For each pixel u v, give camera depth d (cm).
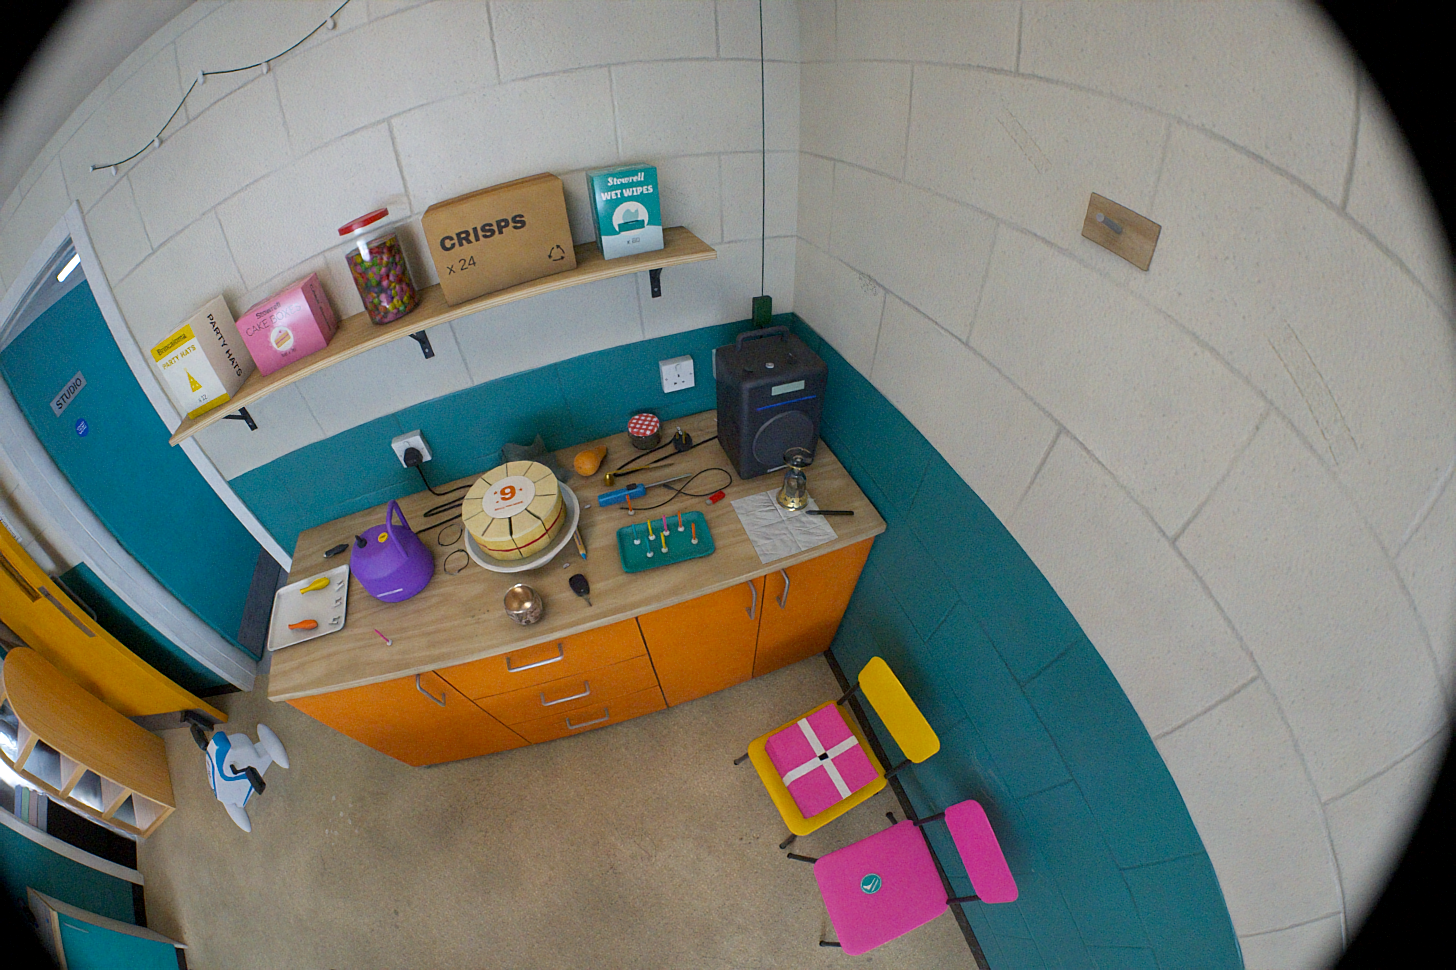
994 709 79.5
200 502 148.9
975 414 70.7
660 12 60.4
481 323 98.1
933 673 101.1
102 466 83.8
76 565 70.9
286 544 115.8
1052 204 41.7
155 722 121.1
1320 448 16.3
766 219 102.2
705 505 113.9
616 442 131.6
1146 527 42.2
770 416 105.0
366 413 101.0
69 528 63.9
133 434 104.1
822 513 108.9
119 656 86.9
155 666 120.7
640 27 62.1
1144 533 42.6
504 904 110.4
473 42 54.4
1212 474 31.2
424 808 132.1
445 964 90.7
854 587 130.9
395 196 70.6
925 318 75.3
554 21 56.5
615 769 146.5
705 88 75.3
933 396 80.2
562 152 77.5
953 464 79.9
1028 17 27.7
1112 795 47.2
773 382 98.5
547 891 115.2
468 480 124.9
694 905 112.7
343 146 58.2
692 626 113.6
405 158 66.1
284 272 69.2
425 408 107.2
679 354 122.9
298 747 141.4
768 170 93.0
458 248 69.0
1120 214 32.4
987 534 74.9
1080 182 36.1
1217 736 29.3
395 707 100.1
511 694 111.4
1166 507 38.6
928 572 96.0
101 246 35.1
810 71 73.0
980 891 71.6
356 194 66.4
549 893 114.7
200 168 42.9
